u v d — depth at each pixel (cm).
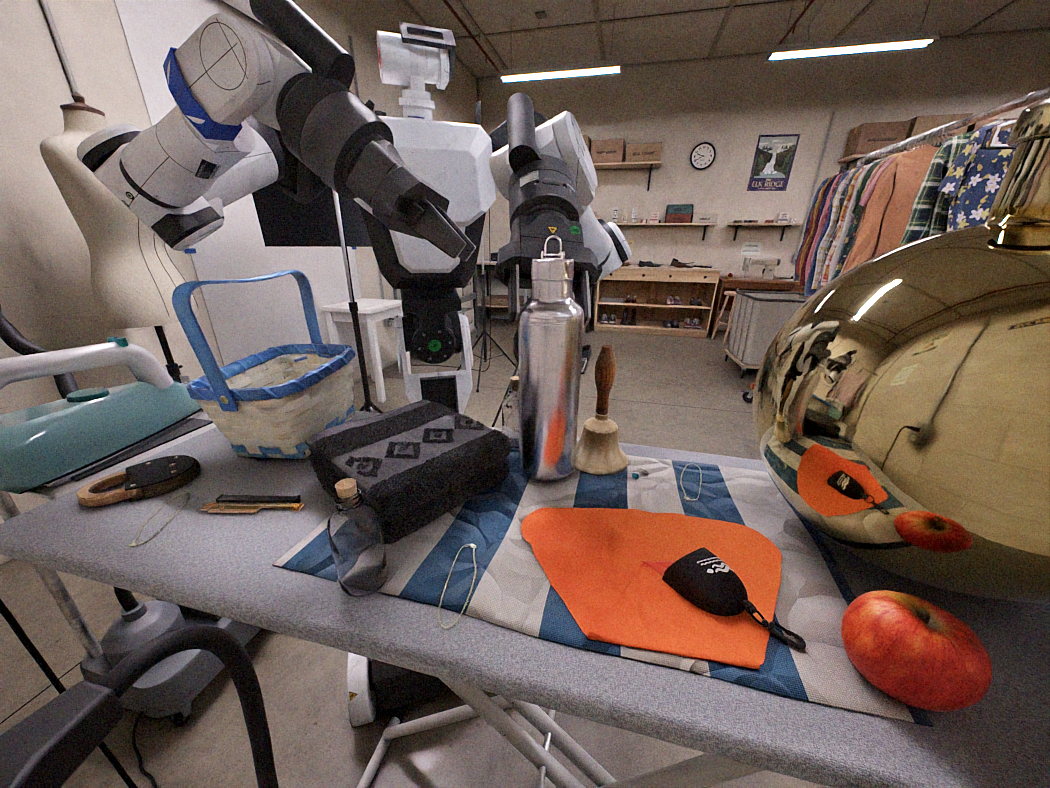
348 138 37.2
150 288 149.1
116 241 141.1
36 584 142.7
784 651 28.5
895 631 24.2
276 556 36.8
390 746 98.1
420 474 39.1
